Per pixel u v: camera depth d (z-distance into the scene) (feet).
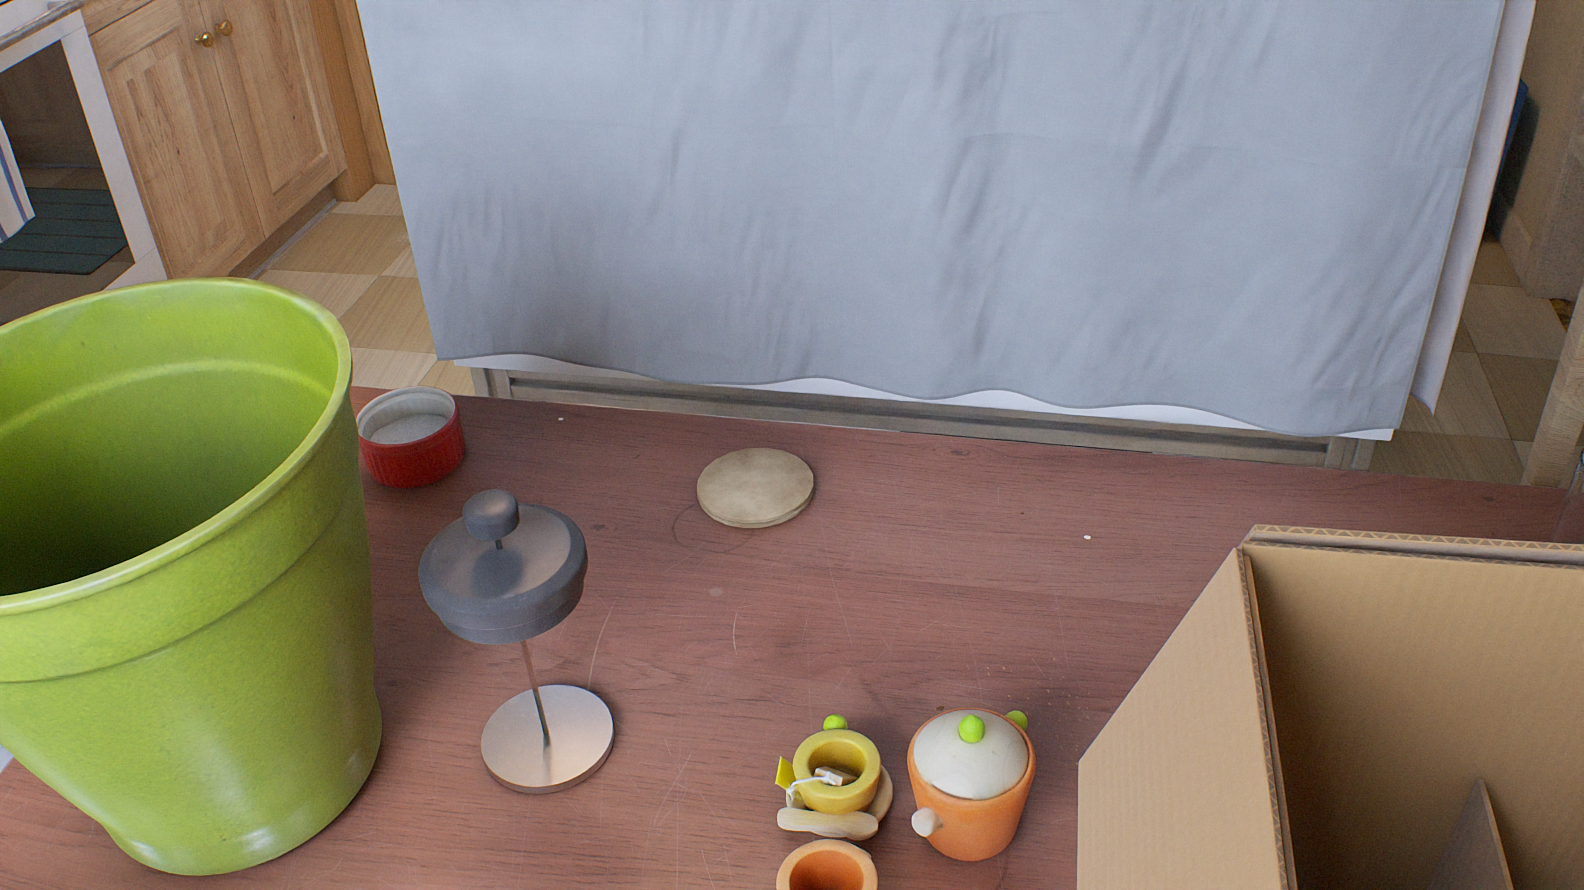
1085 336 3.624
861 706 2.784
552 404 3.778
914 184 3.438
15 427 2.457
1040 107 3.298
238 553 1.958
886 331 3.748
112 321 2.514
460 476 3.507
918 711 2.766
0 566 2.442
